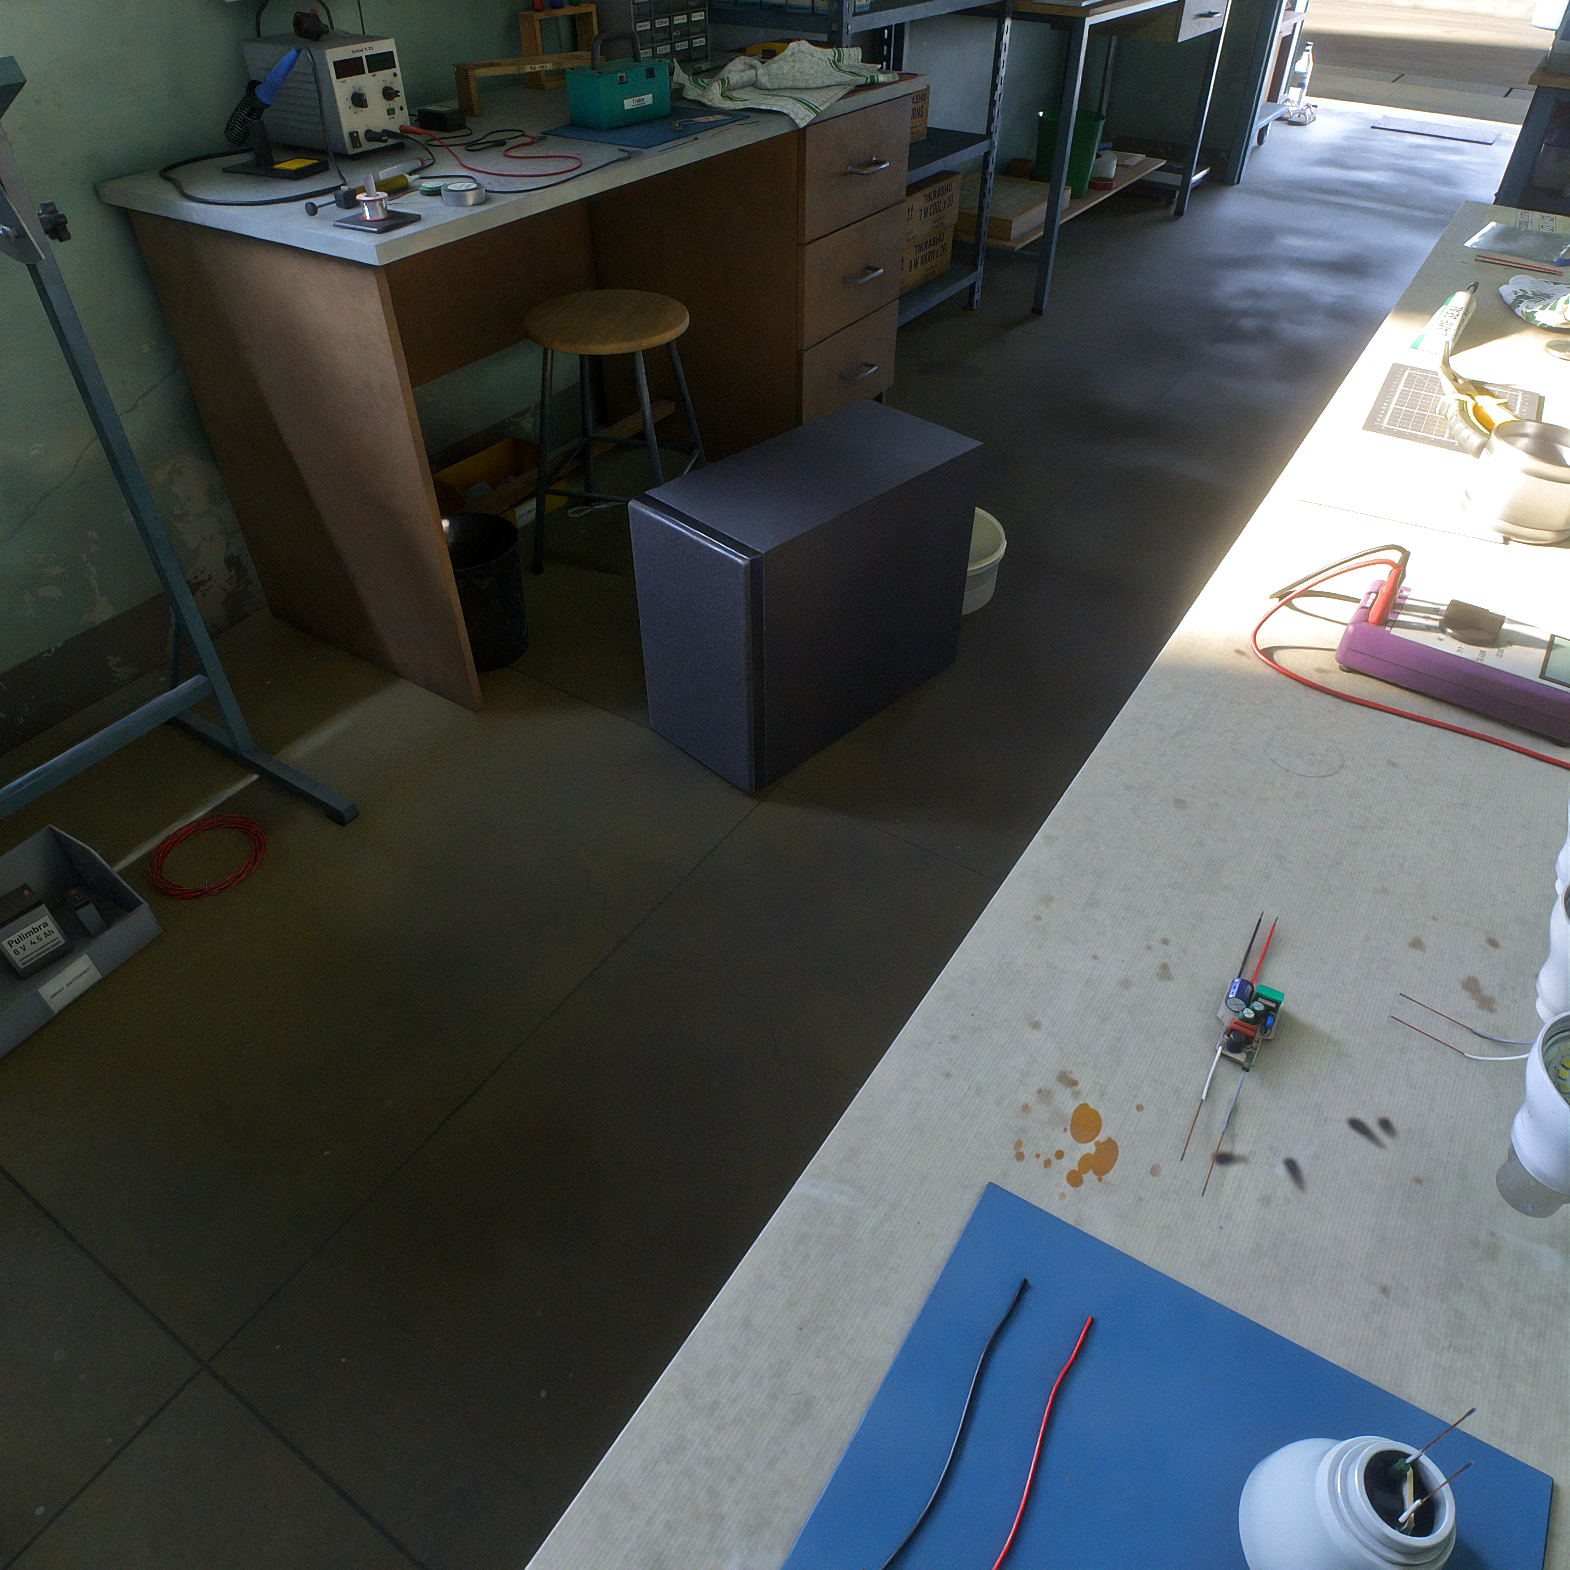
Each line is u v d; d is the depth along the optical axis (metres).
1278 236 4.017
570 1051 1.350
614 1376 1.068
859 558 1.583
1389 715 0.629
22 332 1.555
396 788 1.708
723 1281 1.140
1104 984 0.484
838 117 2.038
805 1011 1.398
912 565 1.695
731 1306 0.379
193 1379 1.059
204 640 1.579
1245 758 0.599
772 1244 0.395
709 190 2.148
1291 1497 0.309
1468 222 1.430
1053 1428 0.347
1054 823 0.560
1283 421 2.762
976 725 1.832
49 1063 1.328
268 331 1.555
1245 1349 0.365
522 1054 1.346
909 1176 0.416
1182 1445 0.343
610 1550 0.324
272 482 1.786
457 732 1.811
